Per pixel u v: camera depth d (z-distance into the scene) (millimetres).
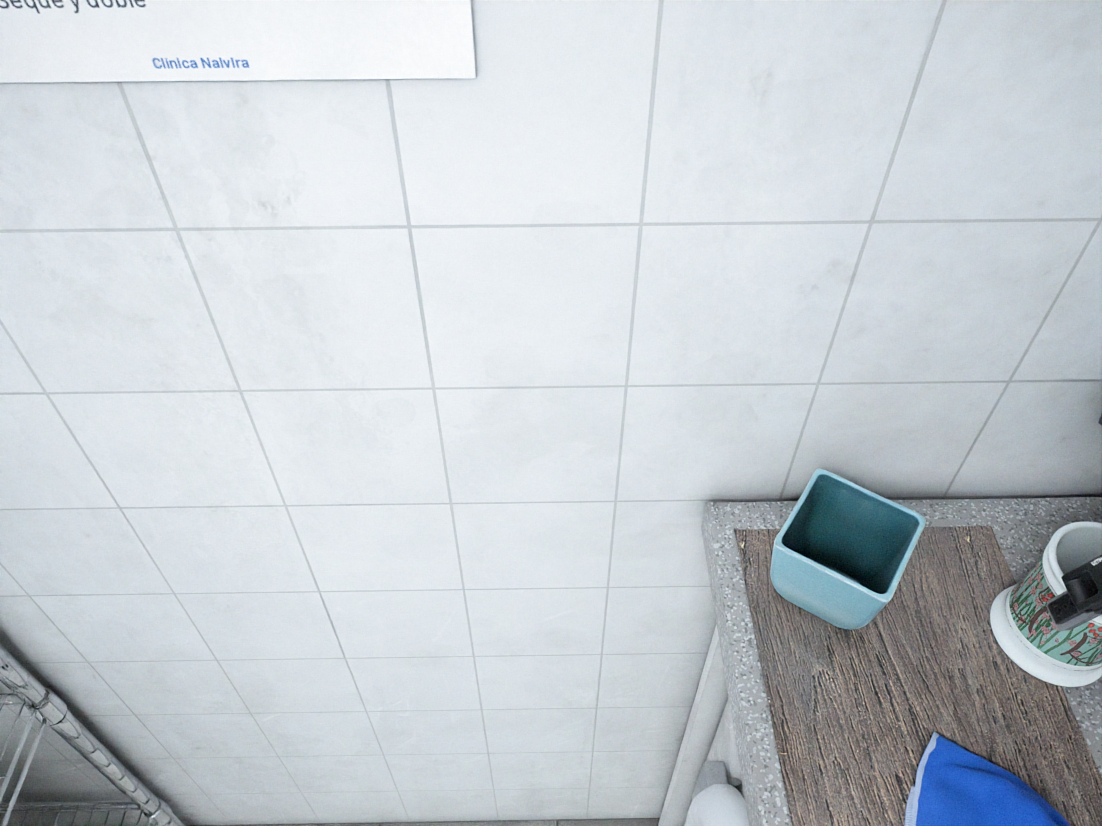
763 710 629
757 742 613
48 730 1132
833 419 693
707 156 513
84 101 482
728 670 674
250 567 844
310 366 639
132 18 445
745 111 492
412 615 919
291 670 1012
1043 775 595
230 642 958
